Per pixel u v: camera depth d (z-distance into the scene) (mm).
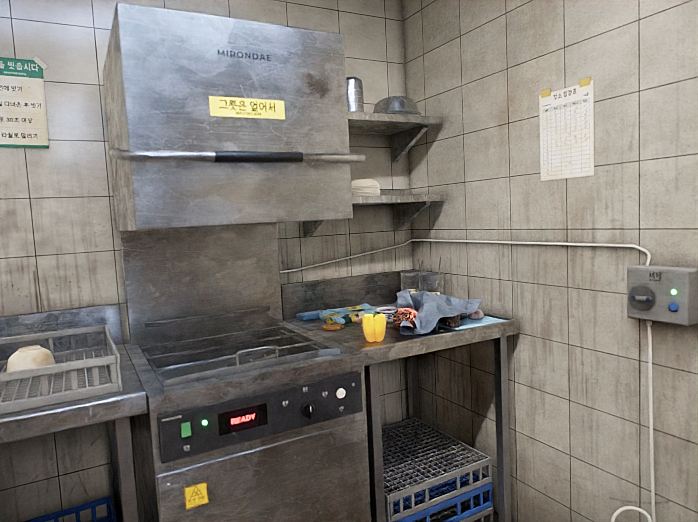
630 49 1481
